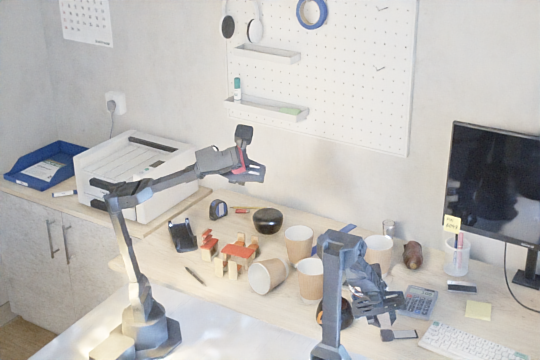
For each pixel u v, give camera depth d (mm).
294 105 2759
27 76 3371
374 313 2053
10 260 3365
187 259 2593
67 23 3296
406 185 2653
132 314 2094
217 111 3008
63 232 3009
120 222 1978
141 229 2852
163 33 3021
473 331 2215
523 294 2385
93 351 1996
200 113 3061
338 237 1720
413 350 2137
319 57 2635
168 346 2085
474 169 2217
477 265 2542
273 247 2661
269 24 2701
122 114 3310
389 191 2700
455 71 2410
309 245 2500
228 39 2823
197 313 2240
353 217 2825
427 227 2666
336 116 2681
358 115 2631
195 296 2403
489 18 2294
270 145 2922
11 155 3381
